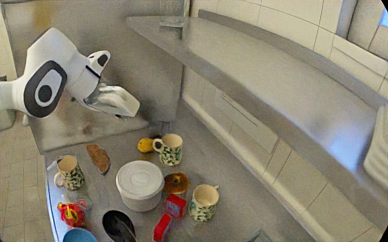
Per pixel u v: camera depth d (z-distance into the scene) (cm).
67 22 56.3
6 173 144.2
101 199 65.9
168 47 40.7
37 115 31.1
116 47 72.7
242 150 74.0
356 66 32.7
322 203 46.9
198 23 61.7
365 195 13.1
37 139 71.9
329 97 28.1
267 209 64.3
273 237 61.1
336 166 16.3
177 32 46.2
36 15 47.4
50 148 78.1
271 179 64.0
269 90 25.5
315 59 41.1
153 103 97.1
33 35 50.5
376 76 28.7
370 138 20.0
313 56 41.3
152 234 58.9
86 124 83.4
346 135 19.5
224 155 79.9
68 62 35.0
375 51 33.6
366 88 30.6
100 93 46.1
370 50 34.7
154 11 72.1
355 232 35.9
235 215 68.3
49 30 30.0
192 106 97.7
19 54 50.5
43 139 73.8
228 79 27.9
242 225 65.1
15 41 47.2
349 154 16.6
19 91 29.5
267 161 64.2
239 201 73.5
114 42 71.1
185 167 84.4
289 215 55.8
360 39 36.3
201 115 92.7
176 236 59.6
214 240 59.7
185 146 94.7
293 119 20.5
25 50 51.3
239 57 35.5
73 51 35.7
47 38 29.7
